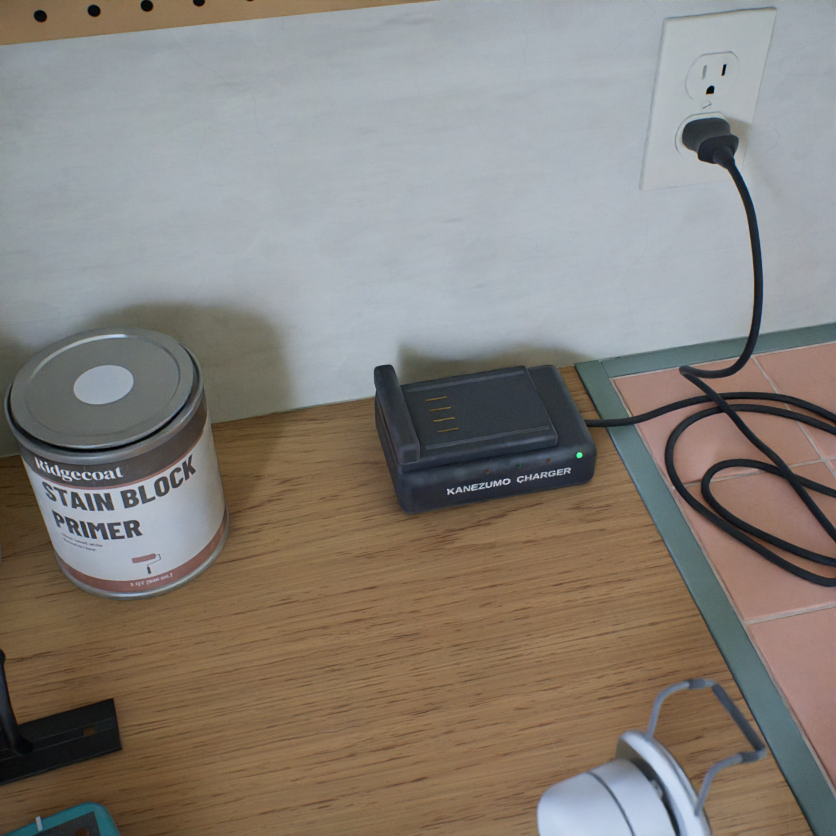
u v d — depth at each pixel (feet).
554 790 0.944
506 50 2.082
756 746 0.882
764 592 2.184
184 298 2.292
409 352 2.534
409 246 2.334
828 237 2.594
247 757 1.930
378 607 2.160
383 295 2.406
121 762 1.924
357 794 1.880
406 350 2.528
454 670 2.056
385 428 2.335
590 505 2.349
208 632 2.119
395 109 2.112
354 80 2.052
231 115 2.043
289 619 2.140
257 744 1.948
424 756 1.931
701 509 2.319
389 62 2.044
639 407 2.566
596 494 2.372
